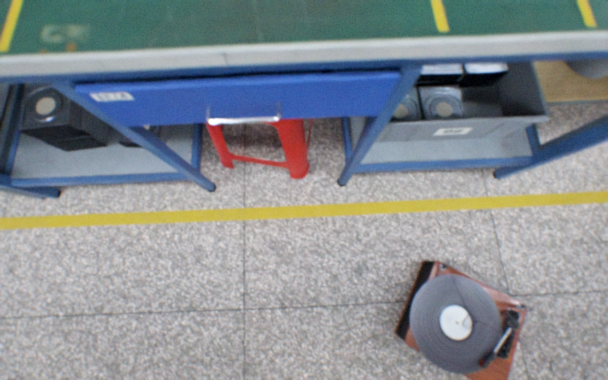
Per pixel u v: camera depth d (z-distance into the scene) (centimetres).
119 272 99.7
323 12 33.1
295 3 33.5
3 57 31.9
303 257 100.8
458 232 102.8
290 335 94.0
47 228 104.1
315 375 90.7
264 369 91.3
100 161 89.8
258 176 109.0
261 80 39.1
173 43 32.0
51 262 100.7
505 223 103.5
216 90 40.3
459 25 32.5
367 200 106.2
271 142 112.7
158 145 64.2
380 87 41.4
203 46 31.9
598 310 95.3
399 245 101.7
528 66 82.0
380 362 91.6
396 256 100.7
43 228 104.1
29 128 74.8
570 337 93.2
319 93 42.4
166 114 46.3
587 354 91.7
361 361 91.7
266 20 32.8
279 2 33.5
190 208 105.8
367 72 39.3
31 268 100.2
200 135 94.6
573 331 93.6
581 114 115.2
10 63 32.2
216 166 110.2
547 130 113.4
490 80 91.9
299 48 32.2
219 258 100.9
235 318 95.5
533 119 76.7
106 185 108.4
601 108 115.9
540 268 99.1
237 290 97.9
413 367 91.1
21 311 96.4
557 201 105.5
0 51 31.9
